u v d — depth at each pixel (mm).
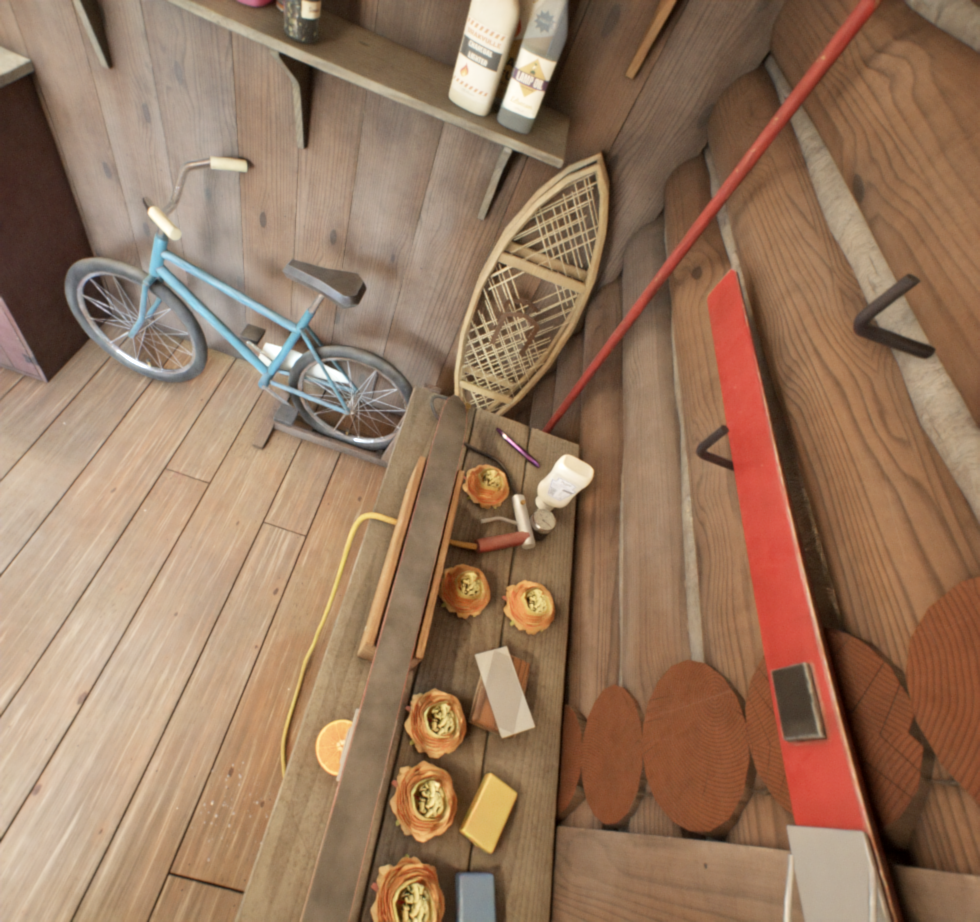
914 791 365
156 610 1548
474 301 1529
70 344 1899
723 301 759
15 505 1604
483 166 1325
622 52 1089
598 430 1180
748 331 678
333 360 1742
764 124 924
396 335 1843
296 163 1430
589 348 1409
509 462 1121
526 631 916
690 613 707
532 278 1544
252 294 1841
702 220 897
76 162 1586
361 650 787
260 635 1586
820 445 552
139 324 1683
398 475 1029
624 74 1112
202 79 1317
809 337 615
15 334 1669
